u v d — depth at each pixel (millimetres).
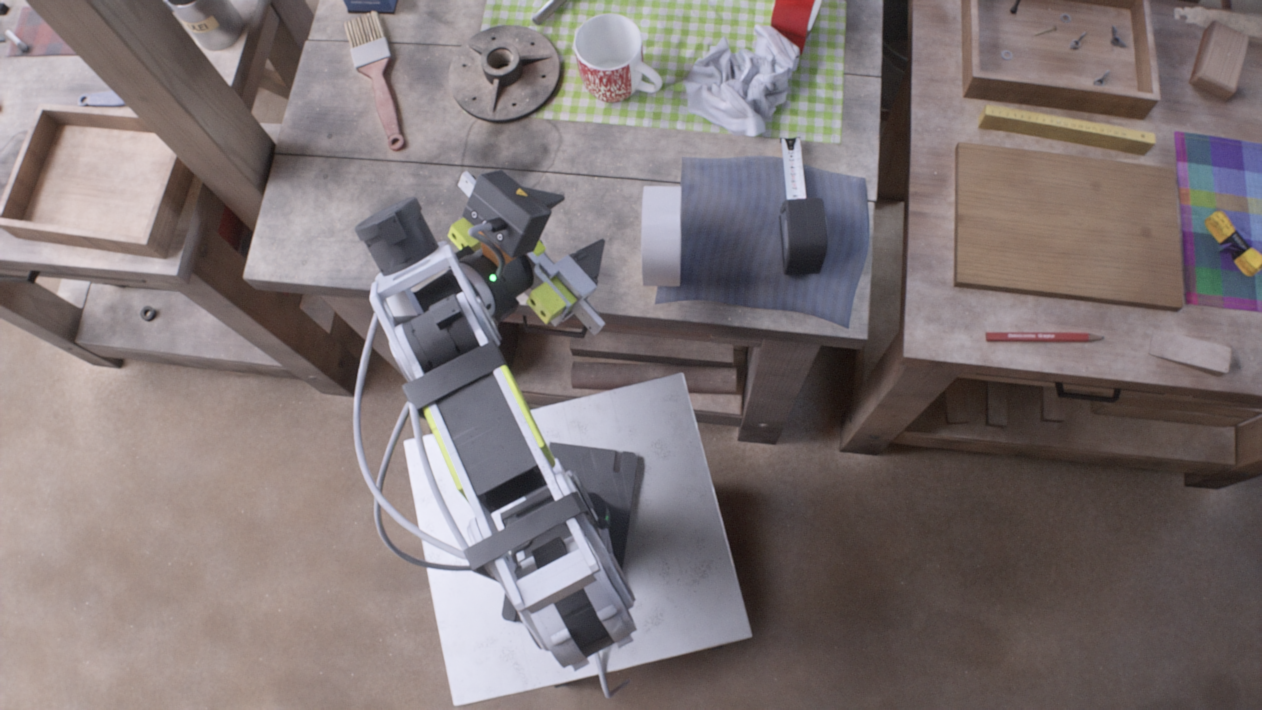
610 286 1165
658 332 1337
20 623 1950
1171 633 1788
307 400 2049
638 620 1057
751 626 1857
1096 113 1241
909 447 1933
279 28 1529
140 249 1204
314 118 1263
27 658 1927
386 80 1271
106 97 1302
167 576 1960
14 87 1336
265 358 1868
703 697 1825
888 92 2064
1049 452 1736
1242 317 1150
